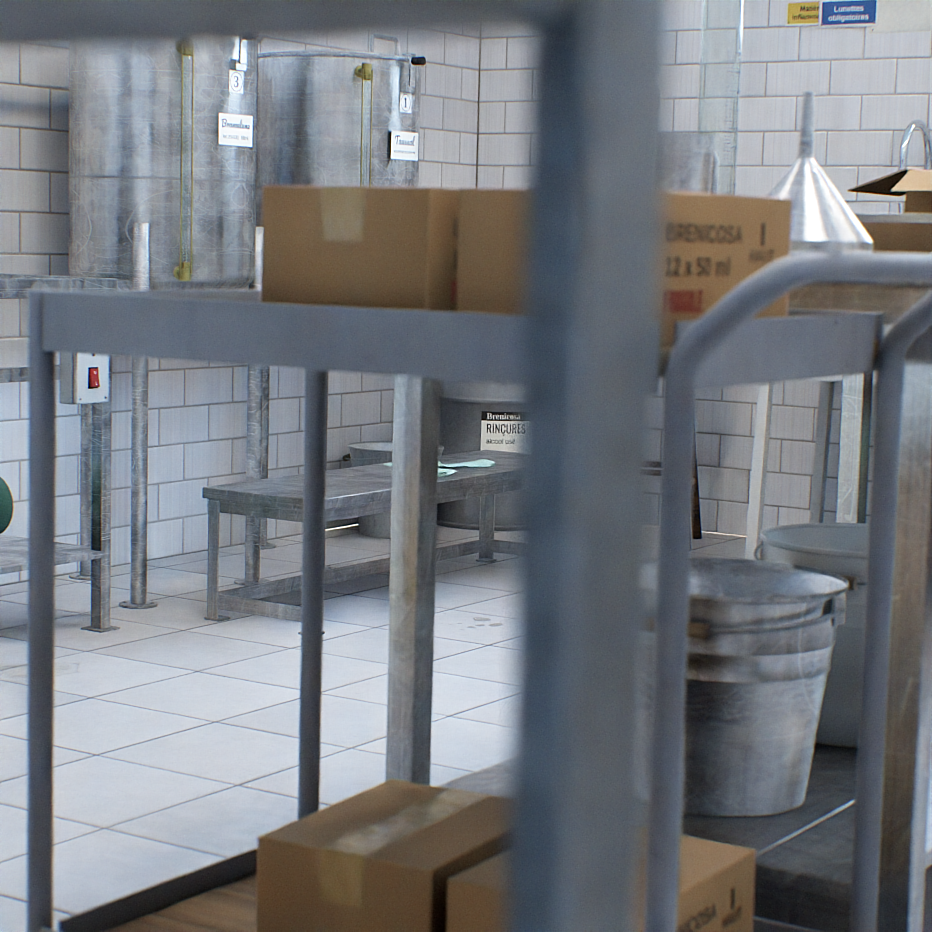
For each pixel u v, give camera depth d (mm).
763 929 2041
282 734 3556
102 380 4297
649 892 1596
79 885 2707
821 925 2118
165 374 5385
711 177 2628
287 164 5231
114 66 4628
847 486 3458
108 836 2928
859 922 1960
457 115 6430
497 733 3598
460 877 1822
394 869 1860
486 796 2087
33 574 1936
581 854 441
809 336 1777
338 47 5892
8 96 4841
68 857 2826
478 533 6042
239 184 4756
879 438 1910
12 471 4953
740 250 1783
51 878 1978
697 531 6025
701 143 2518
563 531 466
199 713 3691
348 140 5198
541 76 460
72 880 2727
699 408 6181
